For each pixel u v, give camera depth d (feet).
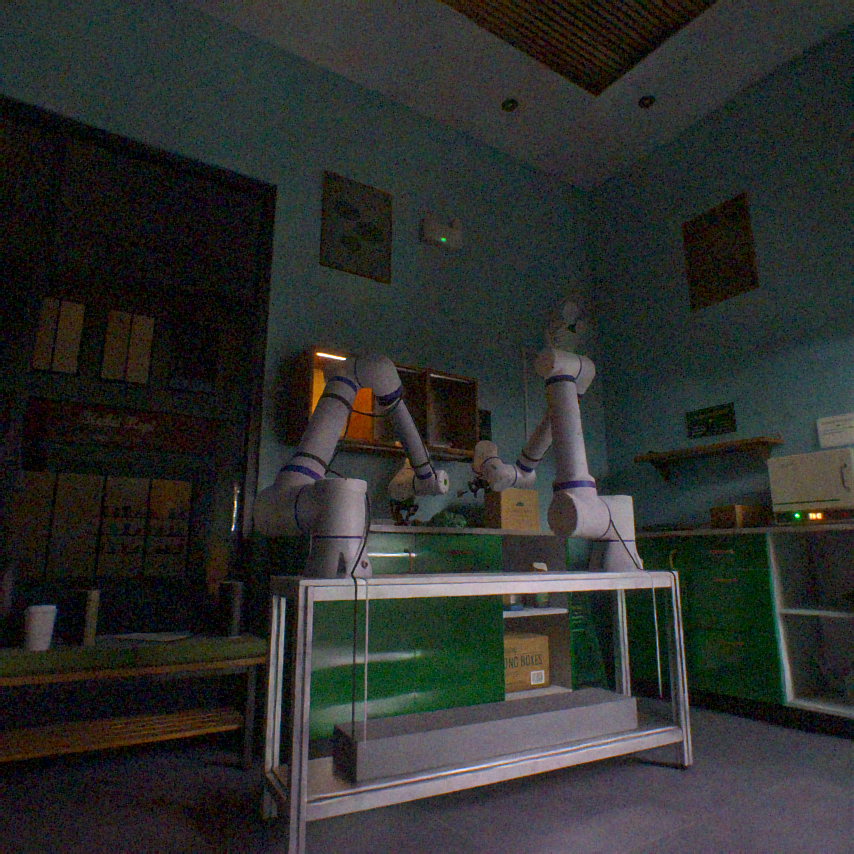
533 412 12.228
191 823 5.319
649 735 6.485
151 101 8.953
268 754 5.414
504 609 9.229
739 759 6.966
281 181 9.956
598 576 6.533
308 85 10.628
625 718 6.578
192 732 6.575
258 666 8.307
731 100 11.628
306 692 4.835
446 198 11.995
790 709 8.343
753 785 6.163
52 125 8.201
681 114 12.038
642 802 5.788
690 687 9.441
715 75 11.019
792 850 4.765
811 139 10.216
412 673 7.684
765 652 8.539
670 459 11.559
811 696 8.537
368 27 10.045
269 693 5.525
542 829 5.233
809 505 8.388
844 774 6.404
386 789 5.012
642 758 7.061
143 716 7.124
